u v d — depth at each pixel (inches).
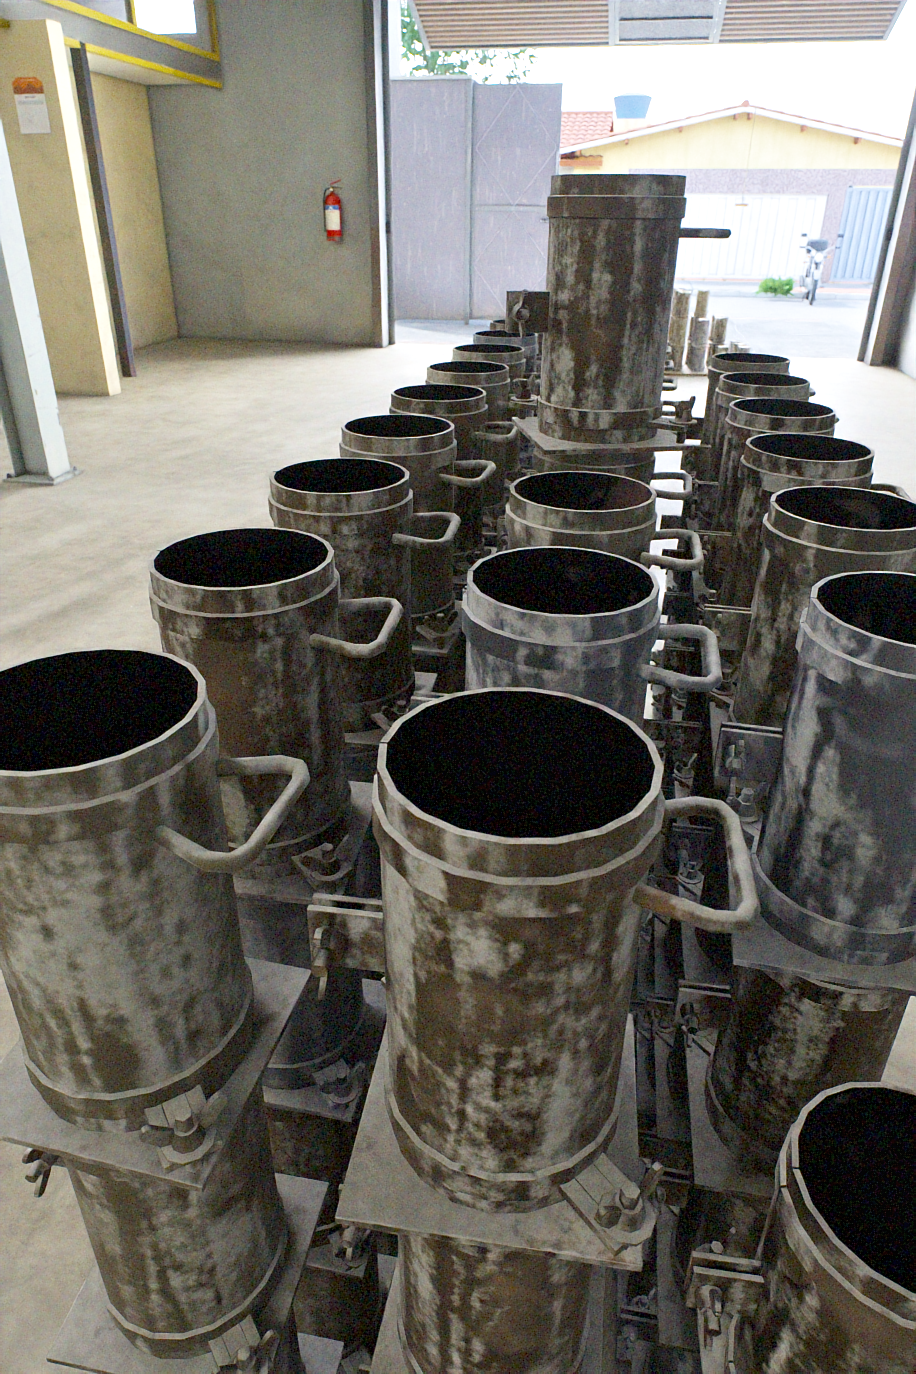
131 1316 19.46
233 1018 16.89
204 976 15.65
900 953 19.84
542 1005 12.59
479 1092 13.56
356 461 28.43
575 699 14.53
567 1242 14.51
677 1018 24.20
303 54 307.67
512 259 397.57
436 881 11.83
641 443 29.72
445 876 11.68
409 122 379.44
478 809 15.85
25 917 13.74
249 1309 20.16
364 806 25.04
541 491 27.16
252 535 22.22
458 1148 14.35
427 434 34.57
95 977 14.35
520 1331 16.84
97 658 16.07
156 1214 17.44
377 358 316.97
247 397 249.95
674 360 290.24
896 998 20.46
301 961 23.88
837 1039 21.05
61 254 234.27
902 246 293.13
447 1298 16.74
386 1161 15.72
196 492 166.44
